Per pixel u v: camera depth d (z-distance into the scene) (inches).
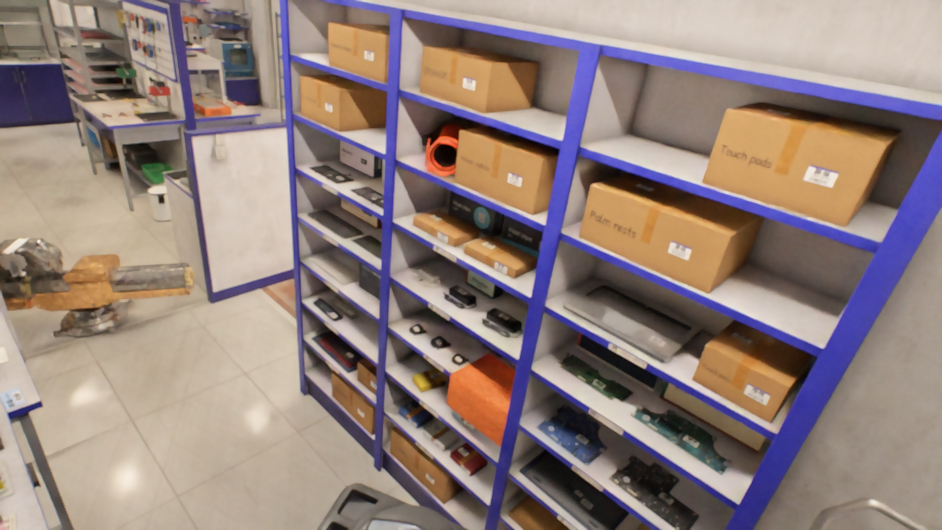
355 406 103.53
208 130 126.63
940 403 46.90
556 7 62.32
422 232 74.96
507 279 65.53
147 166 210.21
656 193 52.92
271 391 118.38
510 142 61.20
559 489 72.48
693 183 45.21
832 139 38.18
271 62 329.09
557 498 71.15
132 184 211.48
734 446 57.49
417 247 84.26
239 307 145.37
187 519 89.57
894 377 48.79
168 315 138.70
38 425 103.26
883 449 51.07
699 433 58.49
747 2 48.75
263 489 96.25
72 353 122.11
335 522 50.16
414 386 88.03
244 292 151.21
